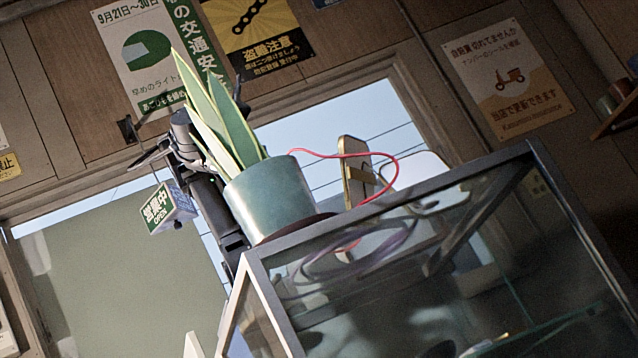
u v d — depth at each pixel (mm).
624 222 3078
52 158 3298
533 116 3228
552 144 3191
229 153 1482
